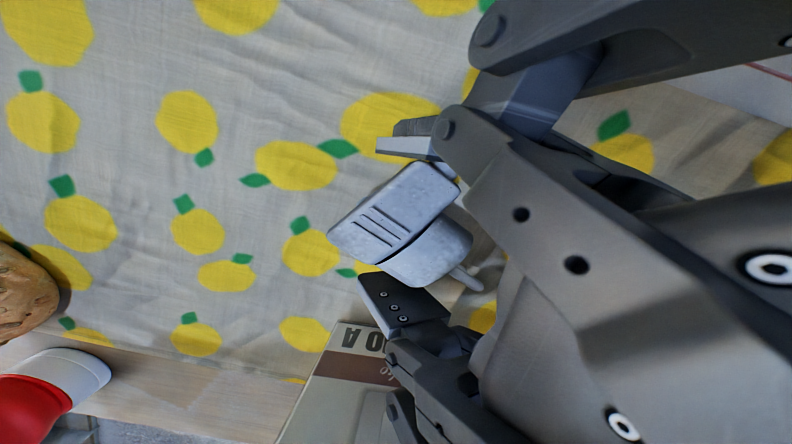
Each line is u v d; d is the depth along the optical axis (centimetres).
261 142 10.9
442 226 9.0
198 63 9.8
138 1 9.1
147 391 17.8
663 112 9.9
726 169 10.7
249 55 9.6
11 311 12.5
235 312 14.6
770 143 10.2
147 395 18.0
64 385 14.8
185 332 15.4
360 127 10.5
